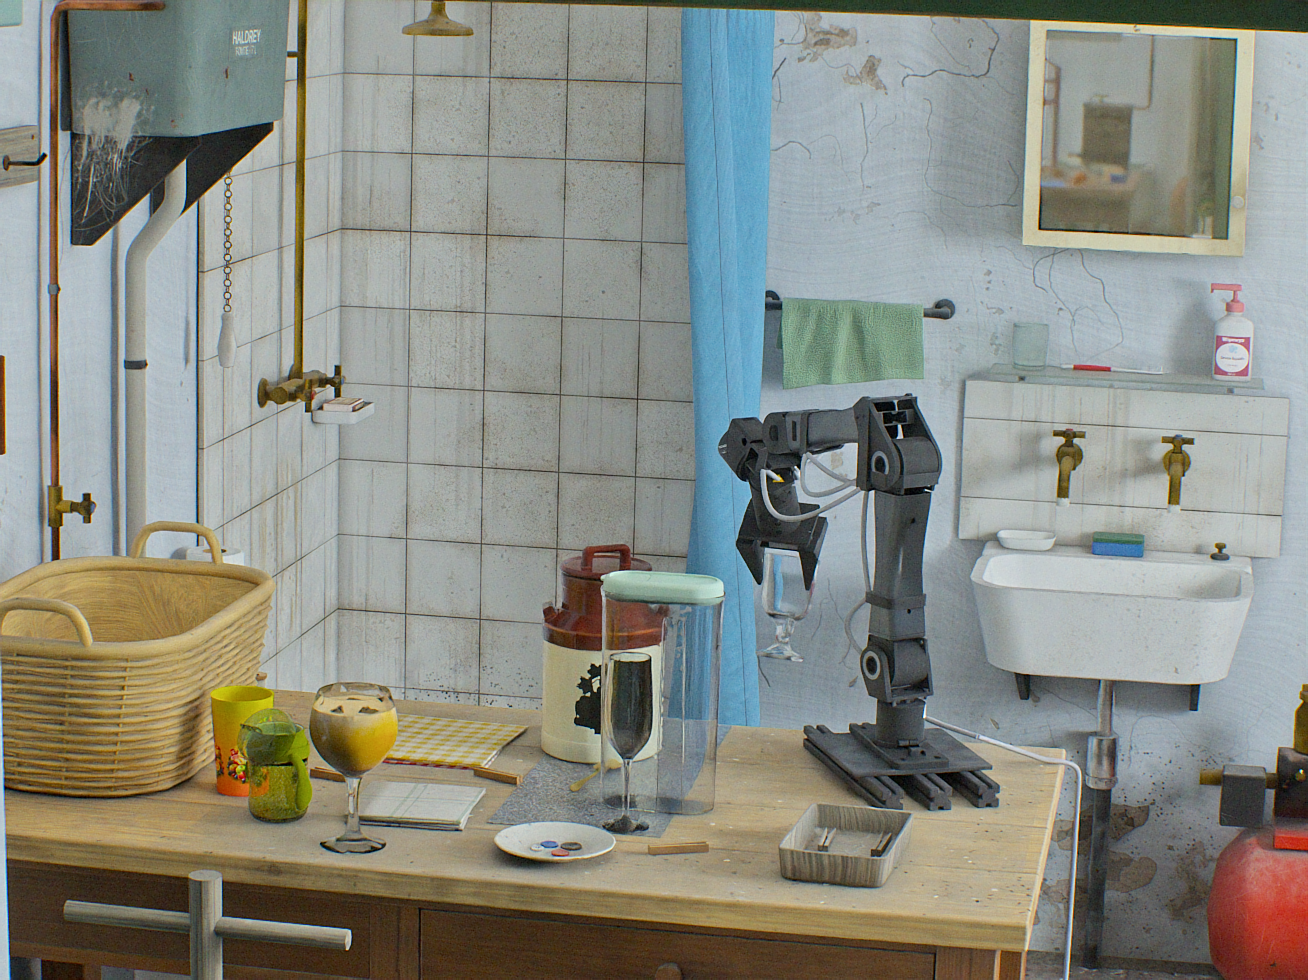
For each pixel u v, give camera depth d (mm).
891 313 5410
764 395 5571
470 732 3995
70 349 4368
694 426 5313
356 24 5592
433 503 5721
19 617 3931
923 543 3823
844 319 5425
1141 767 5548
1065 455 5390
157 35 4202
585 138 5543
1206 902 5566
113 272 4524
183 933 3543
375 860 3455
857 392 5537
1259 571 5444
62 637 4046
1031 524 5501
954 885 3415
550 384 5636
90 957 3572
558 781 3797
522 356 5637
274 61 4563
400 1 5568
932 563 5561
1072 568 5382
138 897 3547
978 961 3326
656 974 3397
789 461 4035
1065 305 5432
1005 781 3850
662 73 5494
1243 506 5417
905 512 3788
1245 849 5280
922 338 5404
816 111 5462
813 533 4113
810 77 5453
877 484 3787
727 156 5205
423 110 5595
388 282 5665
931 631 5584
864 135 5452
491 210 5602
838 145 5464
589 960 3443
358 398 5631
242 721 3668
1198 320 5387
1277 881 5211
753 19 5213
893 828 3575
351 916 3496
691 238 5243
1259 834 5304
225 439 5063
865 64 5430
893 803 3690
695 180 5223
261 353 5230
